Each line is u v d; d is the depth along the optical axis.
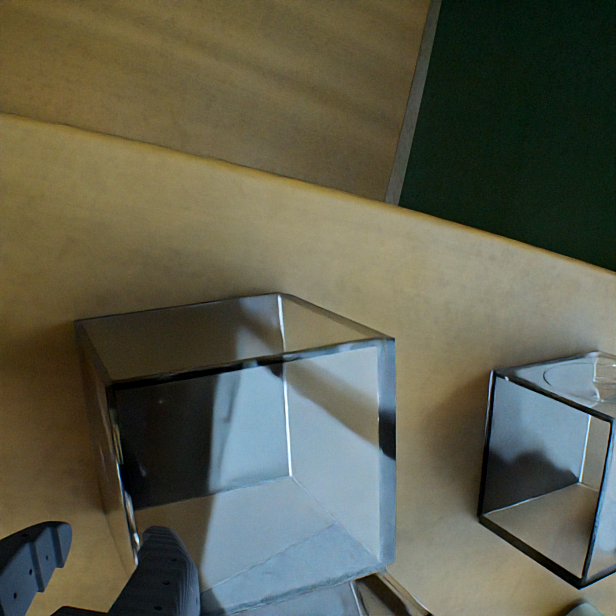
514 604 0.351
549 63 0.730
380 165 0.586
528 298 0.309
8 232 0.211
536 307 0.312
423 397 0.293
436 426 0.299
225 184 0.240
